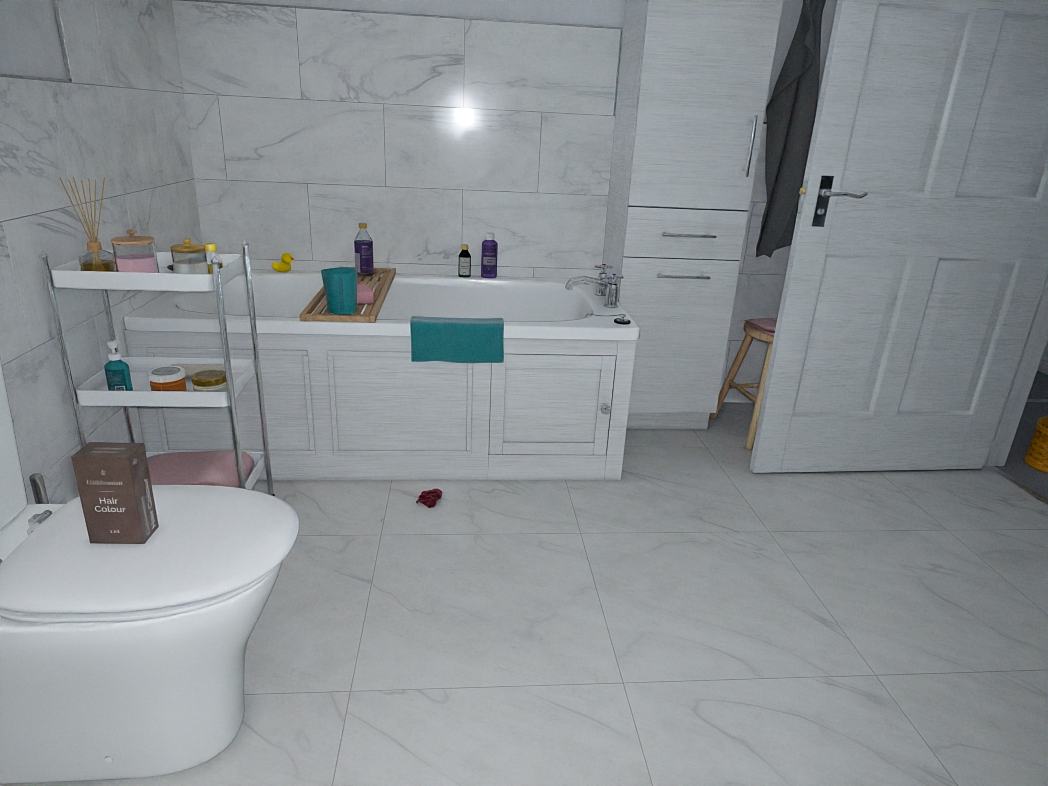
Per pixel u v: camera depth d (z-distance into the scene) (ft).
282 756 4.328
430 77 8.375
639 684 5.030
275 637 5.301
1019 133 7.072
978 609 6.031
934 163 7.082
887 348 7.823
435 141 8.651
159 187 7.579
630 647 5.384
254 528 4.029
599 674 5.103
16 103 5.134
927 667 5.335
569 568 6.304
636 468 8.220
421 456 7.595
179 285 5.506
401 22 8.129
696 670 5.188
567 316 9.023
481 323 7.057
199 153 8.464
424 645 5.297
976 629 5.781
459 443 7.577
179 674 3.819
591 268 9.432
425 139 8.632
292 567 6.123
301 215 8.841
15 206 5.136
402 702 4.772
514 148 8.764
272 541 3.931
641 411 8.997
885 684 5.147
